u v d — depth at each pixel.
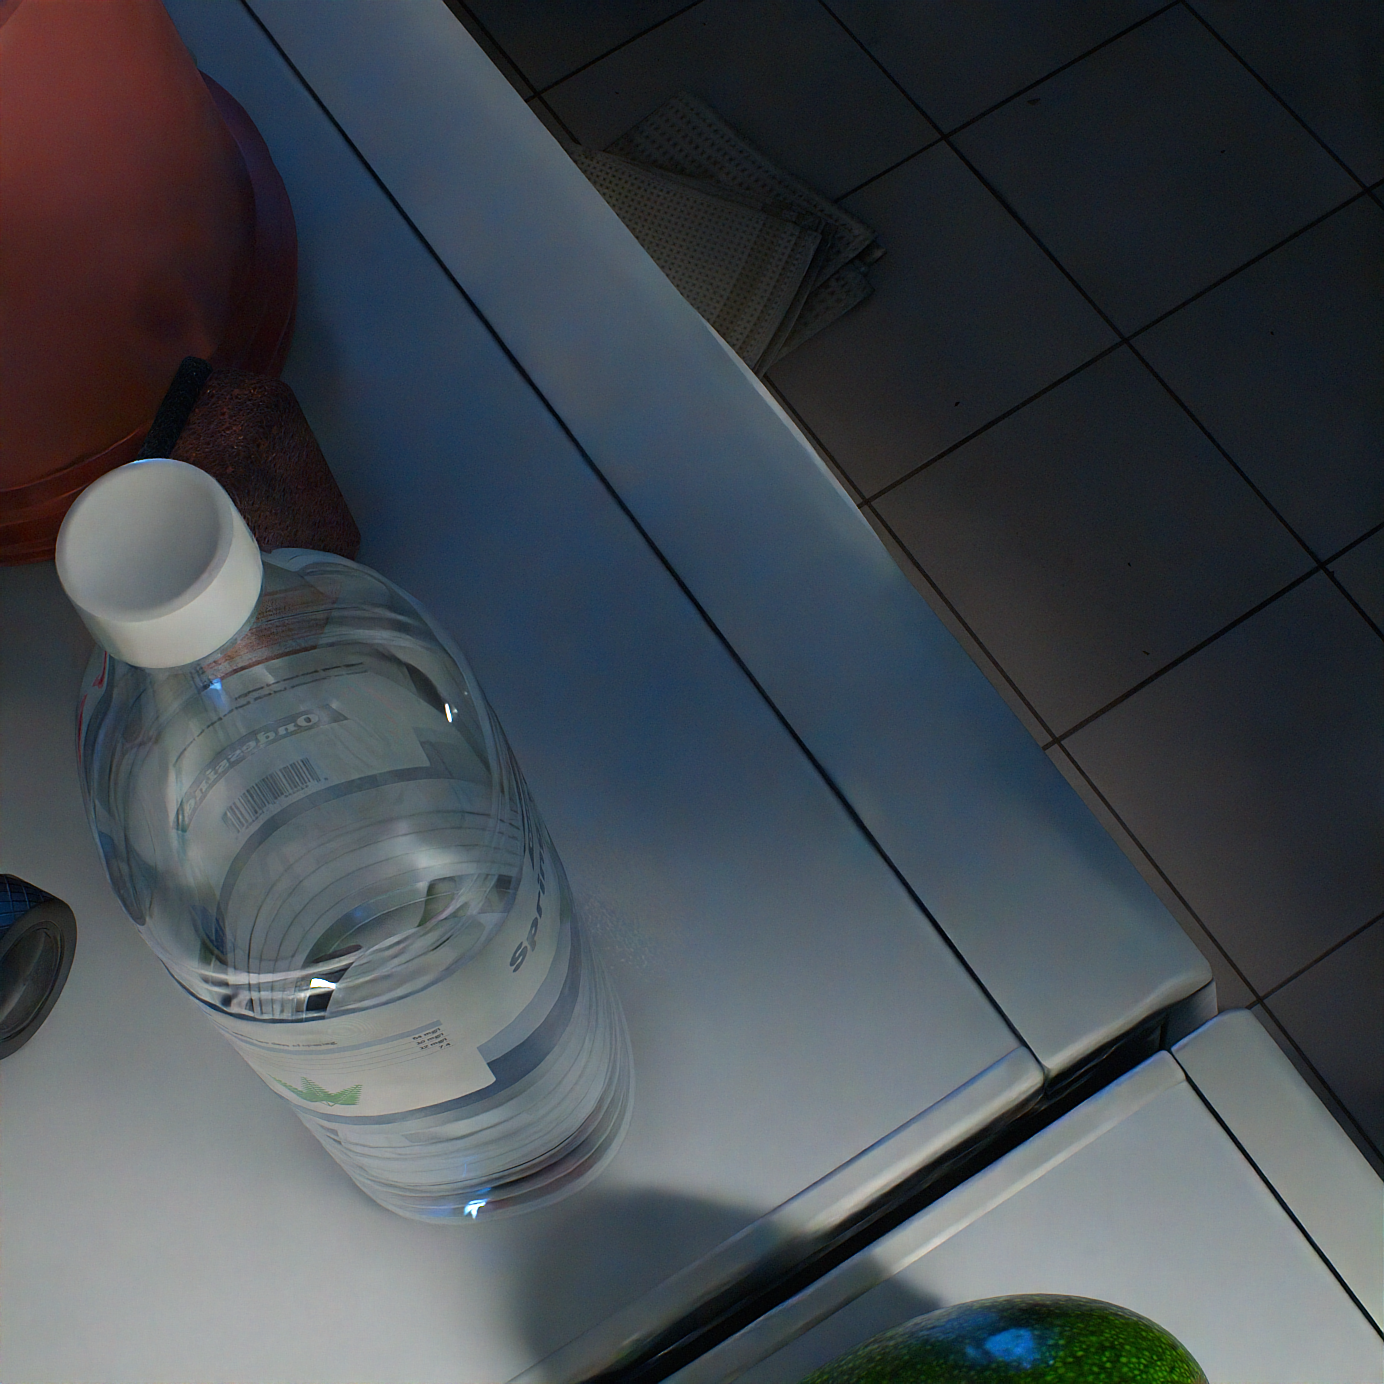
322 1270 0.746
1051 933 0.761
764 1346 0.722
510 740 0.804
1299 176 1.852
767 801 0.787
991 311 1.836
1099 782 1.690
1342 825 1.660
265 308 0.849
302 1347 0.737
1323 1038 1.608
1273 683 1.703
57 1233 0.758
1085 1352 0.639
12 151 0.704
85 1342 0.745
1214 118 1.880
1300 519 1.747
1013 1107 0.752
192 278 0.798
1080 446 1.786
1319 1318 0.708
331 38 0.919
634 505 0.831
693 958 0.770
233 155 0.827
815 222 1.847
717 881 0.779
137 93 0.743
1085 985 0.754
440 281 0.873
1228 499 1.759
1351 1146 0.735
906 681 0.797
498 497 0.837
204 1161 0.762
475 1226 0.746
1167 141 1.876
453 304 0.868
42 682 0.830
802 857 0.779
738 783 0.790
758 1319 0.726
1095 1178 0.731
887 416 1.812
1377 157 1.852
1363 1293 0.711
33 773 0.818
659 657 0.809
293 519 0.777
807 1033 0.757
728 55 1.948
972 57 1.923
